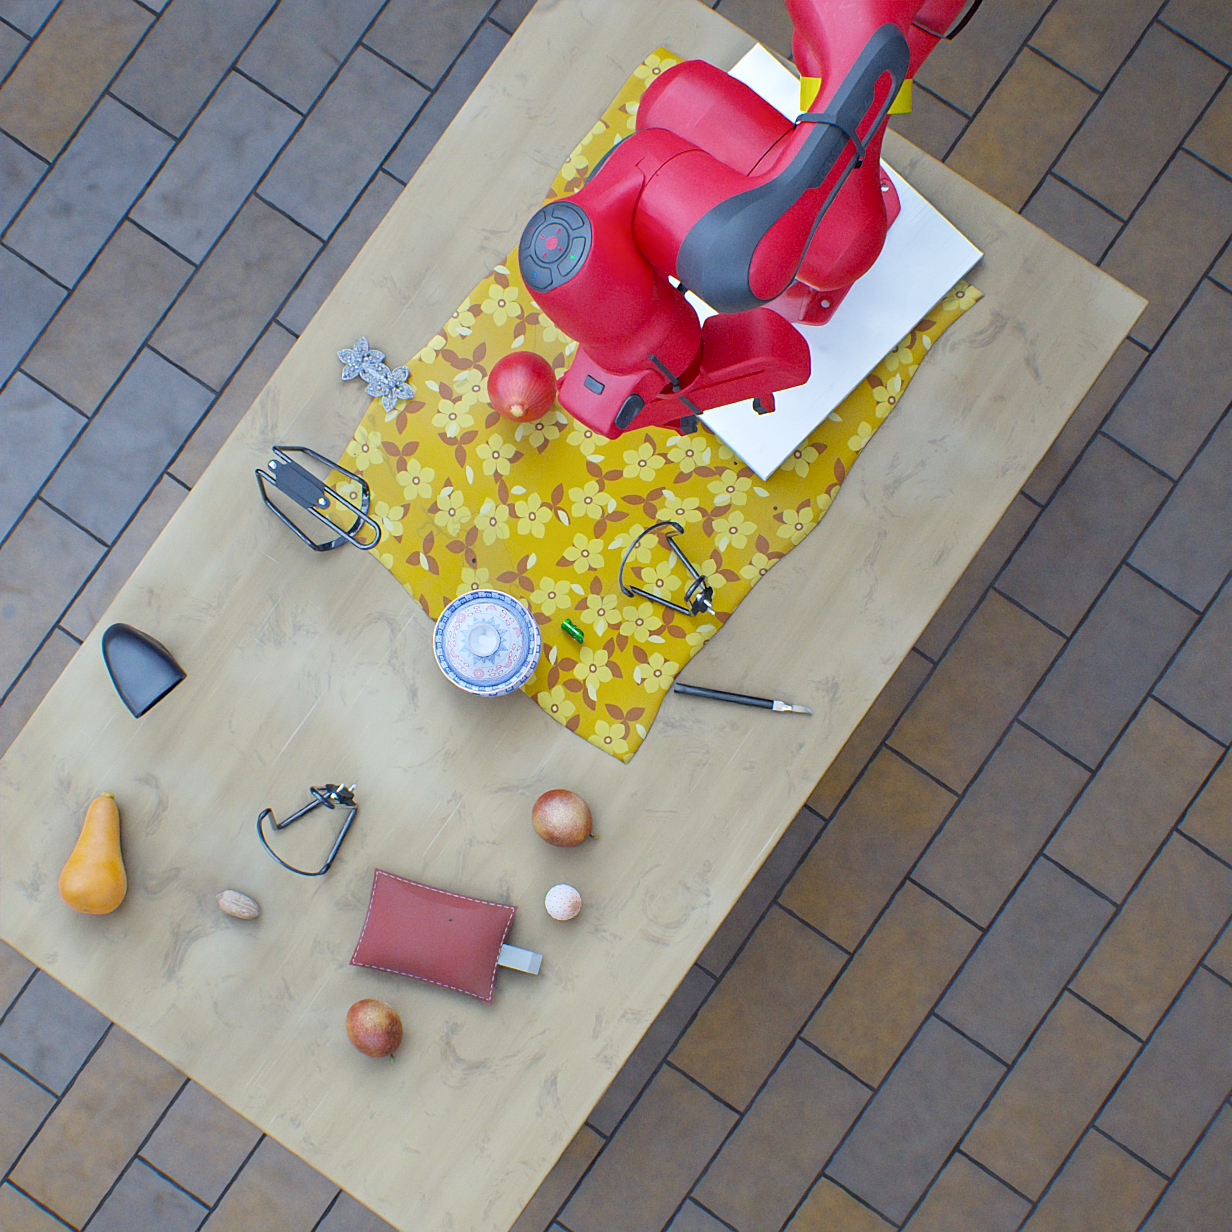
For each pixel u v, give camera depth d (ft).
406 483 9.163
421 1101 8.972
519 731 9.068
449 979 8.916
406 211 9.253
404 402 9.187
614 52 9.267
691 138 7.887
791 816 8.995
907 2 6.985
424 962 8.895
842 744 9.010
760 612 9.063
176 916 9.071
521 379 8.931
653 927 8.985
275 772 9.099
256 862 9.074
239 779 9.103
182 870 9.084
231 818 9.092
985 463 9.070
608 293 6.846
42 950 9.084
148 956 9.064
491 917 8.928
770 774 9.011
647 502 9.114
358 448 9.181
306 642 9.134
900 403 9.103
